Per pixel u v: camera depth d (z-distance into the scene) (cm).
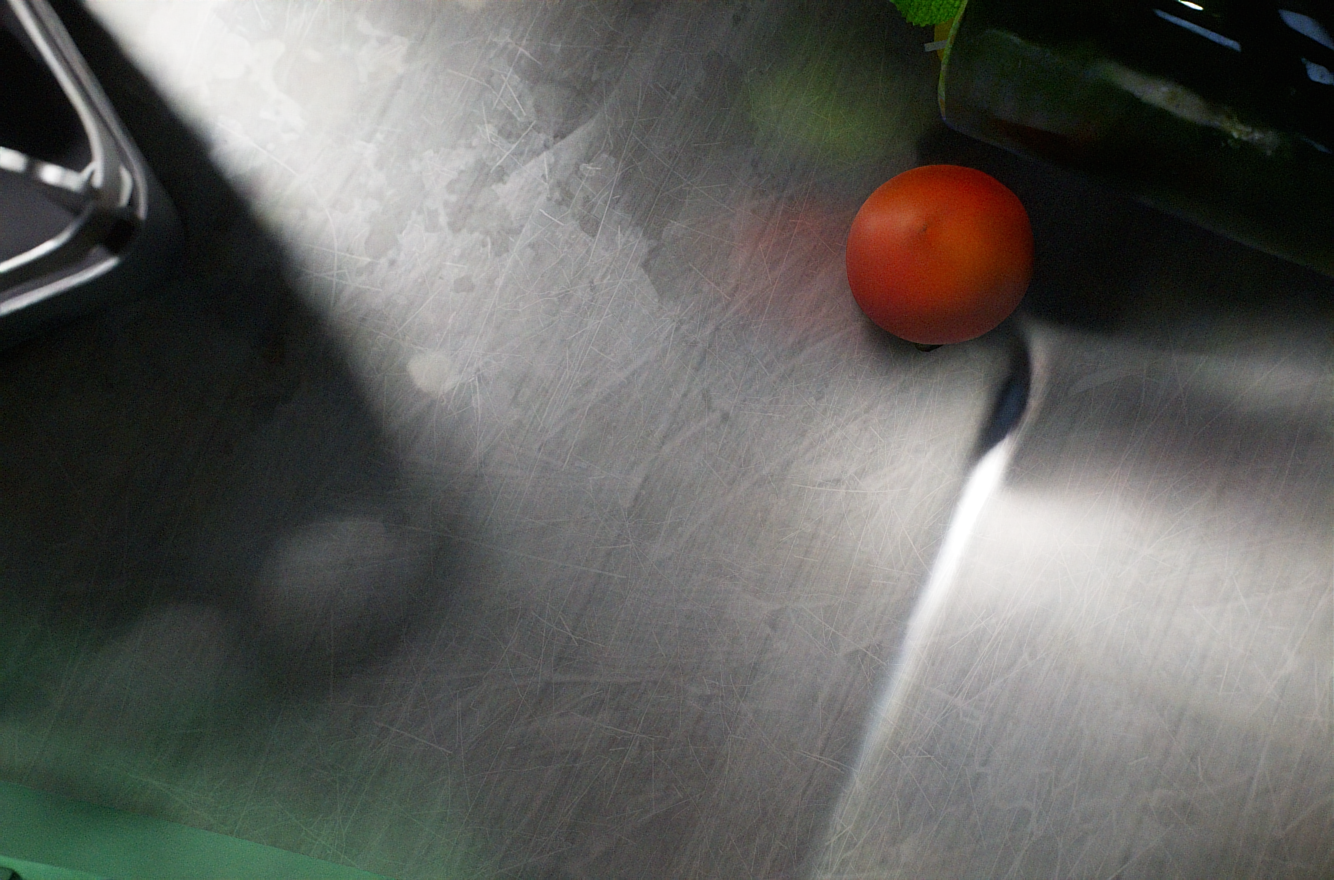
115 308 21.1
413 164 23.6
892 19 29.4
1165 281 29.7
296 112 22.3
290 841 24.0
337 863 24.6
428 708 25.2
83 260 16.1
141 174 15.9
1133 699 24.3
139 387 21.5
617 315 26.4
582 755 27.3
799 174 28.5
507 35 24.3
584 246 25.8
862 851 29.8
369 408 23.7
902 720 30.9
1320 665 20.9
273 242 22.4
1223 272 28.0
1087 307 32.2
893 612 31.8
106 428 21.3
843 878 30.0
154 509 21.9
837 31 28.6
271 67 22.0
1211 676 22.8
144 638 22.1
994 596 29.9
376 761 24.7
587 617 26.9
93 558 21.4
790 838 30.9
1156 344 28.9
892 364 30.7
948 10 25.4
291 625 23.5
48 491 20.9
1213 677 22.8
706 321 27.6
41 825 20.2
